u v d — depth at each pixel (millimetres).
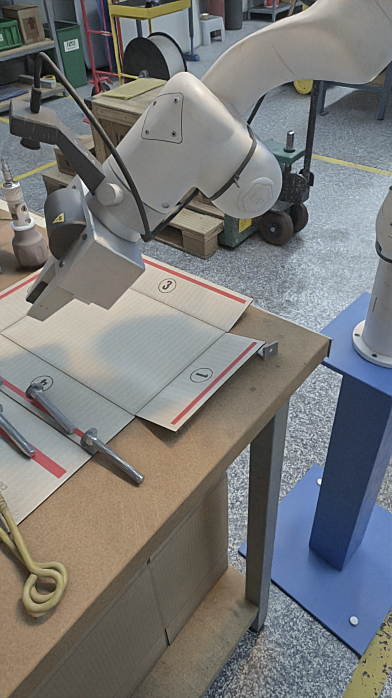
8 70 4502
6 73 4498
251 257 2445
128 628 844
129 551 437
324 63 473
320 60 472
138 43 3329
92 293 487
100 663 810
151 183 453
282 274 2327
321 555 1329
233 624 1081
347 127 3669
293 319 2082
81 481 491
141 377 588
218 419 541
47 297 524
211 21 5620
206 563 1034
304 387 1797
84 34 4718
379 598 1251
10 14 4046
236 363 581
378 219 641
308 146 2197
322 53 459
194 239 2405
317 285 2252
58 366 609
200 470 495
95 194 469
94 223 467
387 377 813
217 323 655
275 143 2351
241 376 588
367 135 3539
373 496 1156
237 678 1149
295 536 1374
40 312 544
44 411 556
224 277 2328
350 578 1288
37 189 3107
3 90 4302
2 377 598
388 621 1224
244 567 1331
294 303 2161
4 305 694
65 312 687
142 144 443
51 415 551
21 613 404
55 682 714
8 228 798
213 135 436
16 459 510
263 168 482
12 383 590
